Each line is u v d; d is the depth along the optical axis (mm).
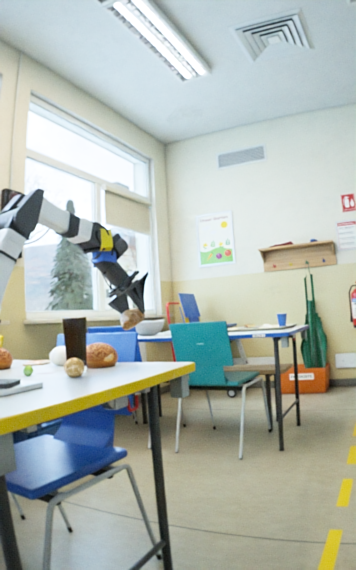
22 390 743
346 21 2754
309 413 3122
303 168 4368
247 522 1473
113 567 1176
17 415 556
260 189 4561
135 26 2766
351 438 2376
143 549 1301
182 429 2967
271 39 2998
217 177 4788
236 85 3773
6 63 2751
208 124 4620
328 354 4142
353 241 4104
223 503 1672
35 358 2854
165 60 3201
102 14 2596
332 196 4222
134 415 3175
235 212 4669
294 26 2851
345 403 3304
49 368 1141
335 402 3386
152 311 4575
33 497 868
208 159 4851
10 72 2792
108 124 4001
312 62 3374
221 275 4693
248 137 4656
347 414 2950
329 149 4257
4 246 825
